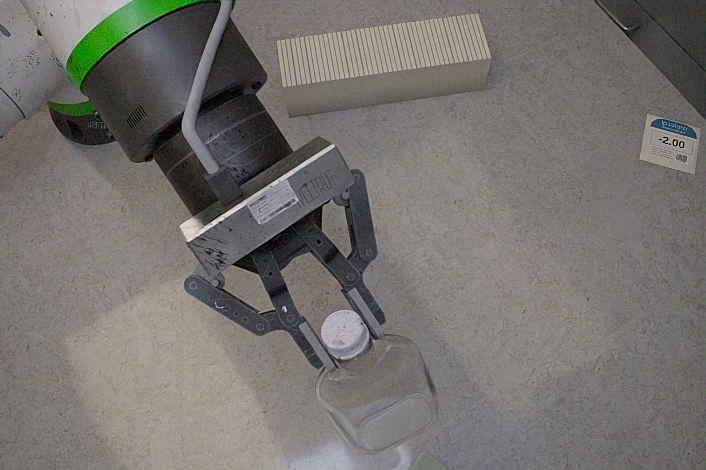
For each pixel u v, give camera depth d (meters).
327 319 0.419
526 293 0.887
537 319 0.873
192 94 0.330
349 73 0.928
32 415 0.834
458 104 1.001
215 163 0.327
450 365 0.852
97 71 0.366
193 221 0.339
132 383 0.849
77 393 0.844
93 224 0.934
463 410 0.830
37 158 0.977
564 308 0.878
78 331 0.876
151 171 0.965
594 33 1.048
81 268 0.909
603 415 0.825
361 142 0.978
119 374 0.853
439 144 0.975
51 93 0.829
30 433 0.826
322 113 0.998
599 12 1.065
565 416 0.825
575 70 1.022
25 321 0.882
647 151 0.959
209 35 0.371
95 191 0.954
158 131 0.366
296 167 0.334
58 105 0.907
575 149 0.969
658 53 1.451
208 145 0.376
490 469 0.803
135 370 0.855
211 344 0.867
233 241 0.332
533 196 0.941
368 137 0.981
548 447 0.811
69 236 0.928
